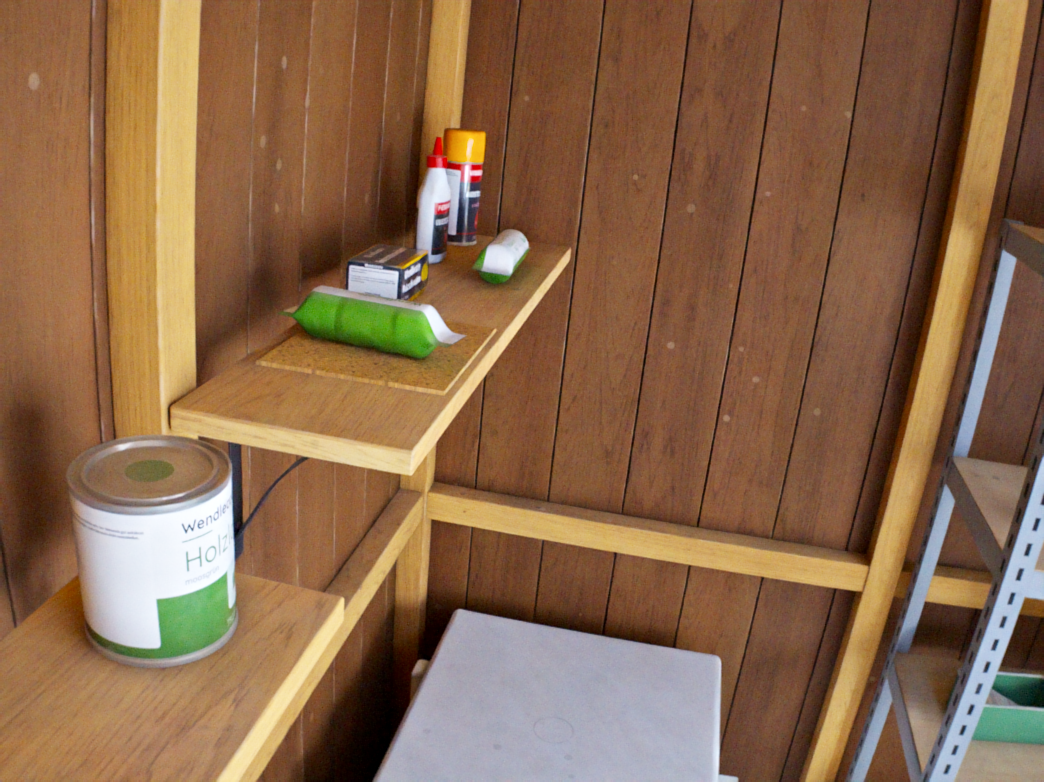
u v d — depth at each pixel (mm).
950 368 1514
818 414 1636
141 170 699
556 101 1542
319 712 1470
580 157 1566
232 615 618
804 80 1460
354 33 1181
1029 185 1443
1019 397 1559
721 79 1484
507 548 1832
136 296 736
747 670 1829
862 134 1471
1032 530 1163
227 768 503
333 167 1194
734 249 1570
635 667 1684
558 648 1718
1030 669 1722
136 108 683
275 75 979
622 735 1504
